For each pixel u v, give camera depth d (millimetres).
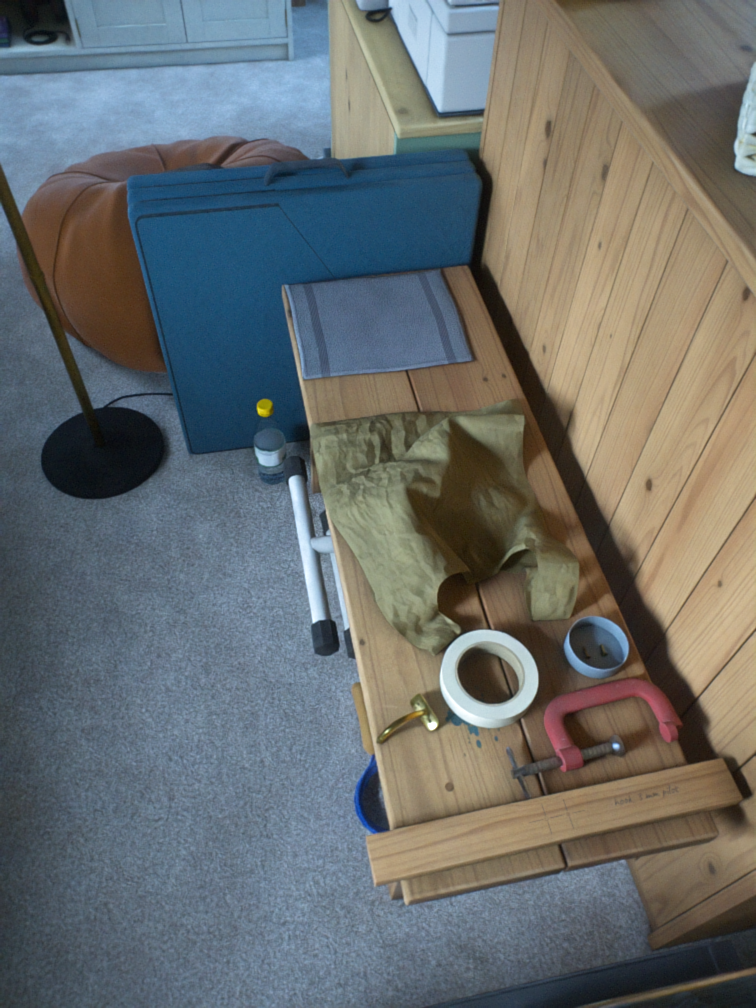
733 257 733
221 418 1673
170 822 1282
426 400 1228
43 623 1494
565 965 1175
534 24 1132
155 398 1855
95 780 1320
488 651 964
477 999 736
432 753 892
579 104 1029
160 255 1344
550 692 939
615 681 940
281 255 1390
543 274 1221
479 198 1381
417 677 947
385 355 1281
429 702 928
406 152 1468
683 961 764
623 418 1027
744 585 818
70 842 1262
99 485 1674
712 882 978
